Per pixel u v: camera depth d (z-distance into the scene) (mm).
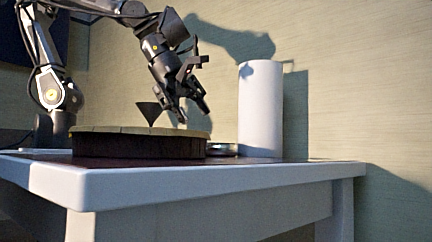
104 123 1575
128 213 250
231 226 373
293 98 783
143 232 260
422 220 567
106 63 1611
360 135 658
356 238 648
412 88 594
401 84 608
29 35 704
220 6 1007
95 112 1667
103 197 215
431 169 563
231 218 373
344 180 589
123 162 305
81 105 734
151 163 300
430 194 561
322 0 745
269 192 435
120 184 224
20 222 455
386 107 625
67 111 687
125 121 1416
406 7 612
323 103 724
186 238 320
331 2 728
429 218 559
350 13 693
